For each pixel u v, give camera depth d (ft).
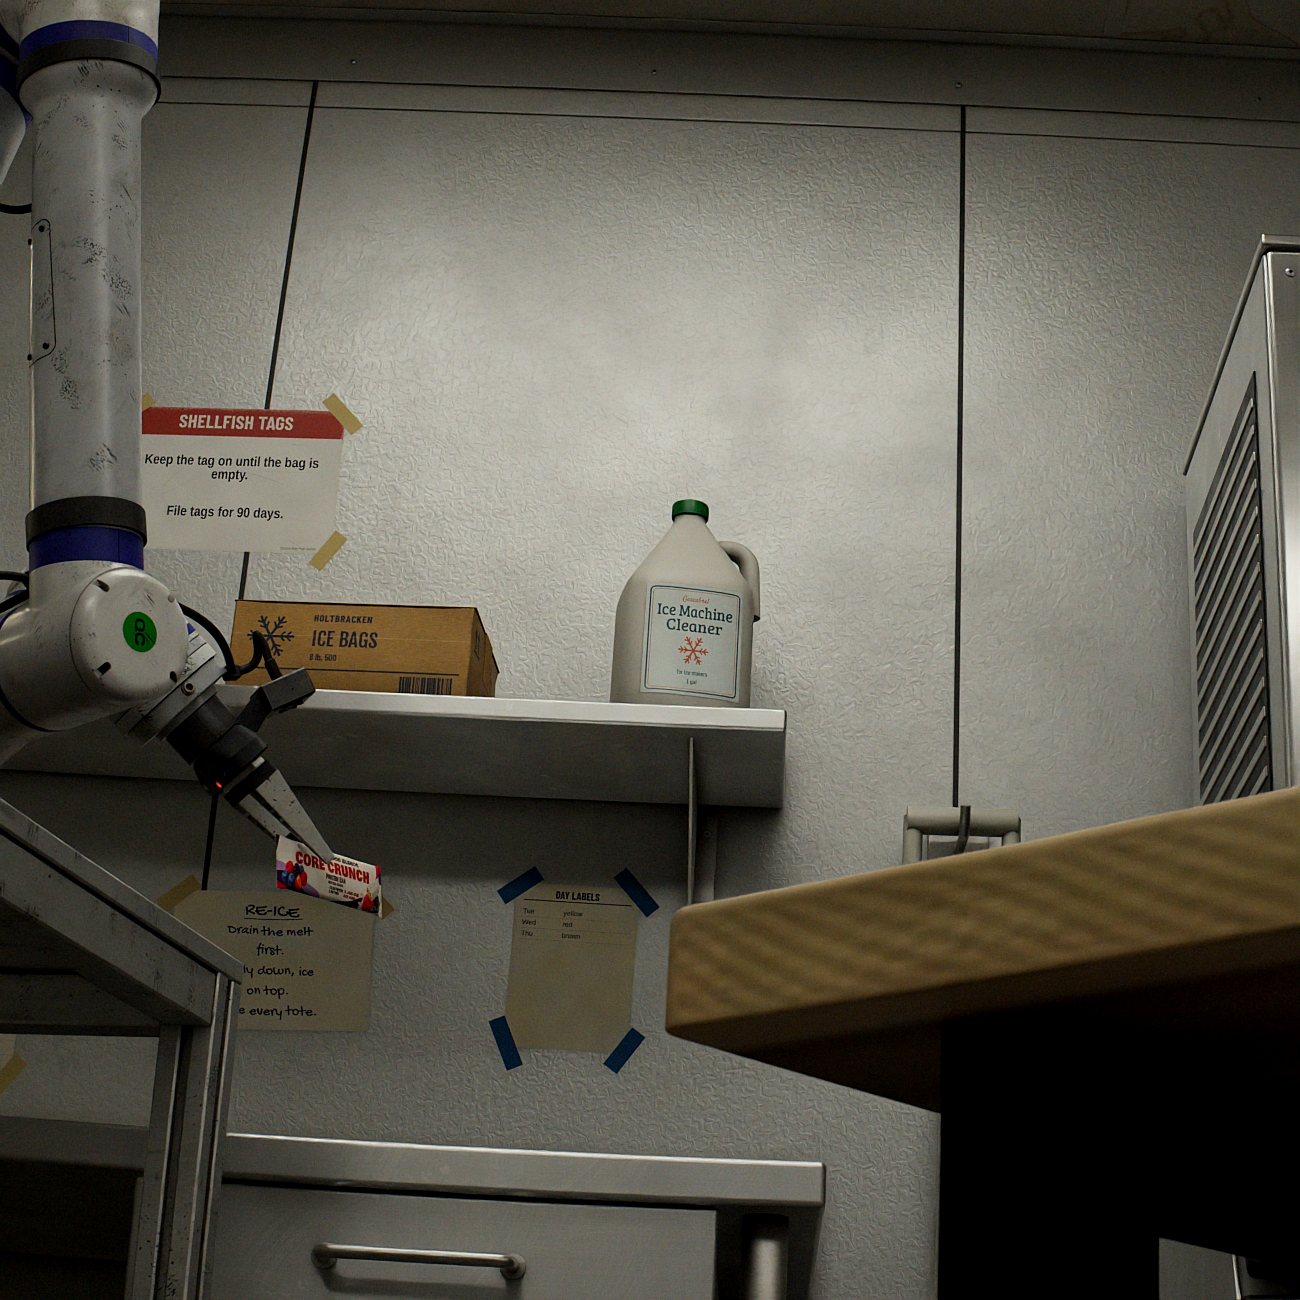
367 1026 9.230
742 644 9.288
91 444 6.188
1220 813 2.823
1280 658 7.894
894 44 11.218
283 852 6.647
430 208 10.774
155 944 5.282
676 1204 7.011
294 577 10.014
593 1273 6.903
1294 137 11.115
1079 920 2.883
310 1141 7.002
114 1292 8.764
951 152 11.000
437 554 10.084
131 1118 9.047
